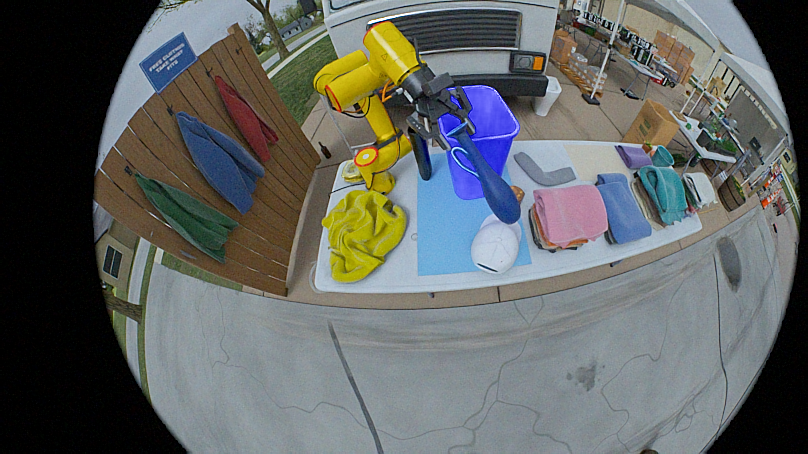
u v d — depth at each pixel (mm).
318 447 728
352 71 375
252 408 796
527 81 1703
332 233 852
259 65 1034
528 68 1612
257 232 1210
